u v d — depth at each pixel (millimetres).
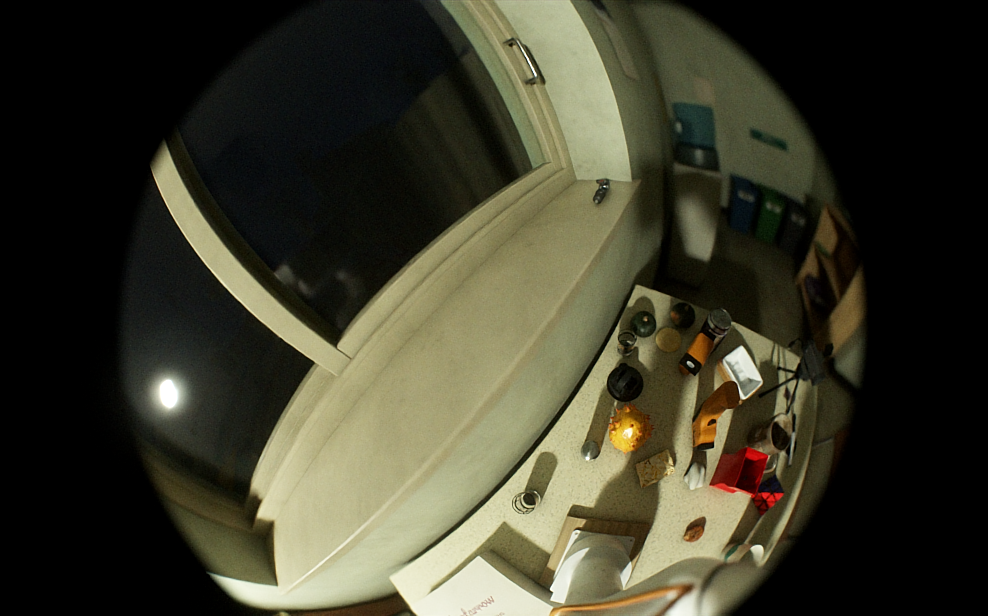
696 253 934
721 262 1069
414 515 250
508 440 353
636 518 231
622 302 587
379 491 179
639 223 502
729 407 176
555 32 126
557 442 411
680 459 260
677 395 340
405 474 186
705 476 198
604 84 202
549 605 134
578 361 450
